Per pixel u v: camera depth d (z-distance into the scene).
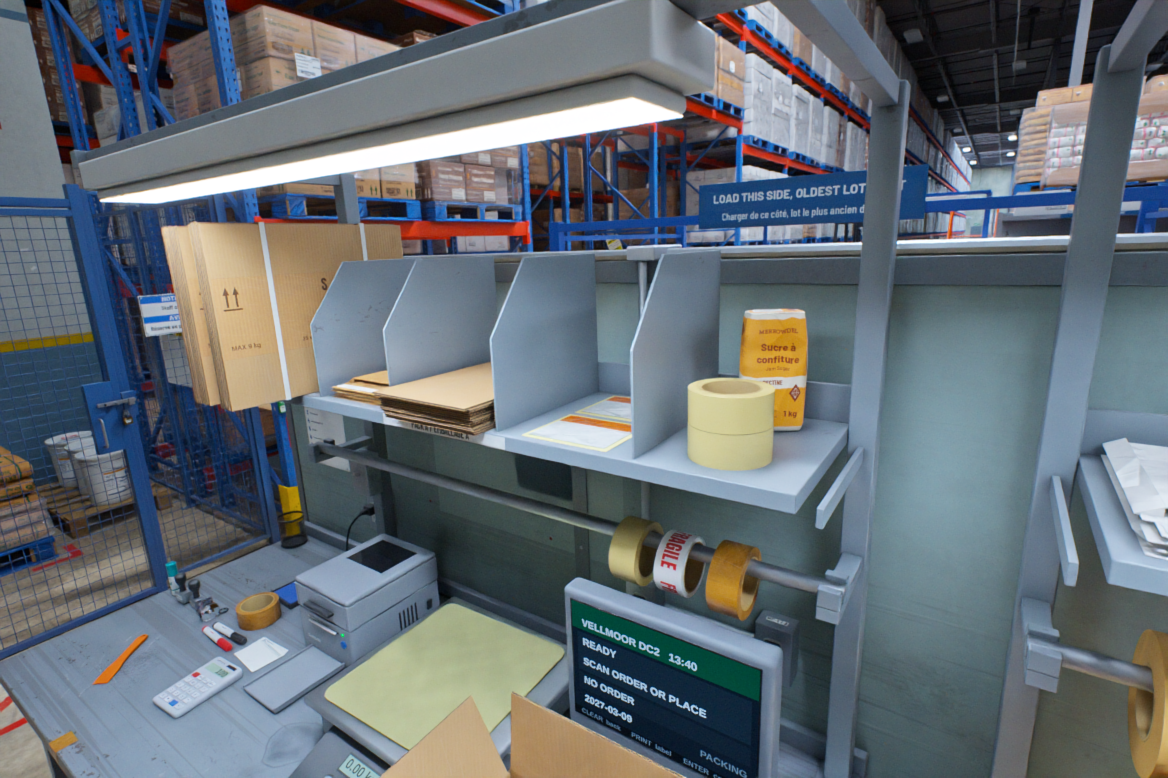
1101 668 0.653
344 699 1.135
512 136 0.559
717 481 0.729
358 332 1.275
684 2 0.422
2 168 4.363
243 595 1.684
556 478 1.382
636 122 0.515
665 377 0.858
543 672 1.186
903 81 0.767
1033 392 0.833
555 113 0.471
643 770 0.730
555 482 1.387
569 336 1.079
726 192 2.429
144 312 3.108
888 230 0.812
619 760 0.749
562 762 0.803
